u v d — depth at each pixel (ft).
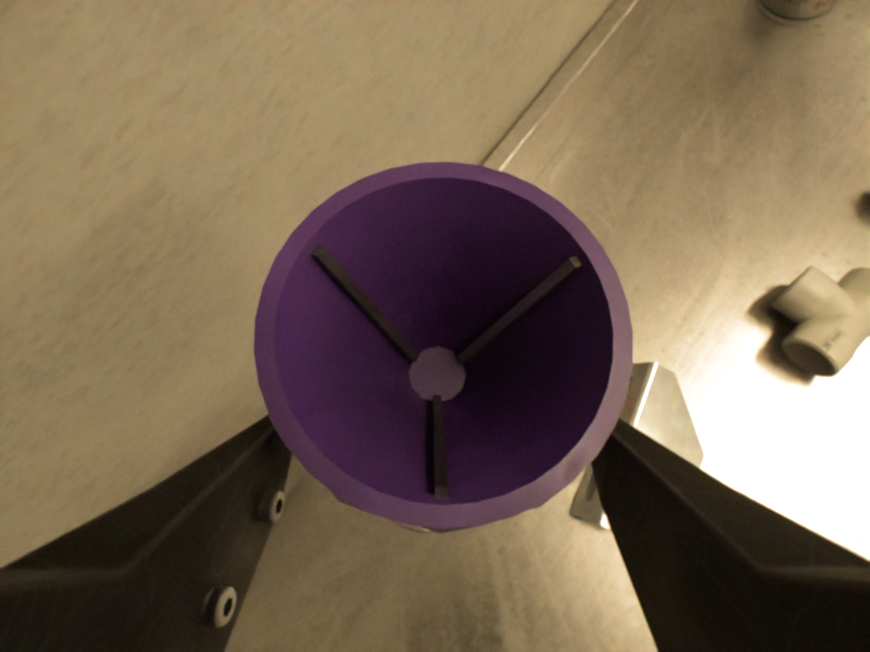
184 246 0.786
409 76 1.002
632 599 1.287
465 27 1.063
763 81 1.735
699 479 0.295
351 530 1.425
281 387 0.335
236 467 0.312
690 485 0.289
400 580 1.368
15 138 0.533
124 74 0.584
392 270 0.433
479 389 0.476
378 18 0.852
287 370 0.347
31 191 0.572
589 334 0.373
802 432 1.363
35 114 0.536
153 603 0.245
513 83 1.375
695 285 1.532
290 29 0.728
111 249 0.690
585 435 0.334
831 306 1.336
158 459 1.022
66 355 0.723
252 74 0.718
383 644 1.323
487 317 0.465
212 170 0.751
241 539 0.323
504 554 1.357
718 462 1.365
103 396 0.819
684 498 0.276
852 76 1.698
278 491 0.353
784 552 0.234
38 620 0.184
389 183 0.381
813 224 1.548
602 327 0.364
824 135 1.640
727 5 1.859
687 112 1.732
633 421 1.319
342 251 0.392
